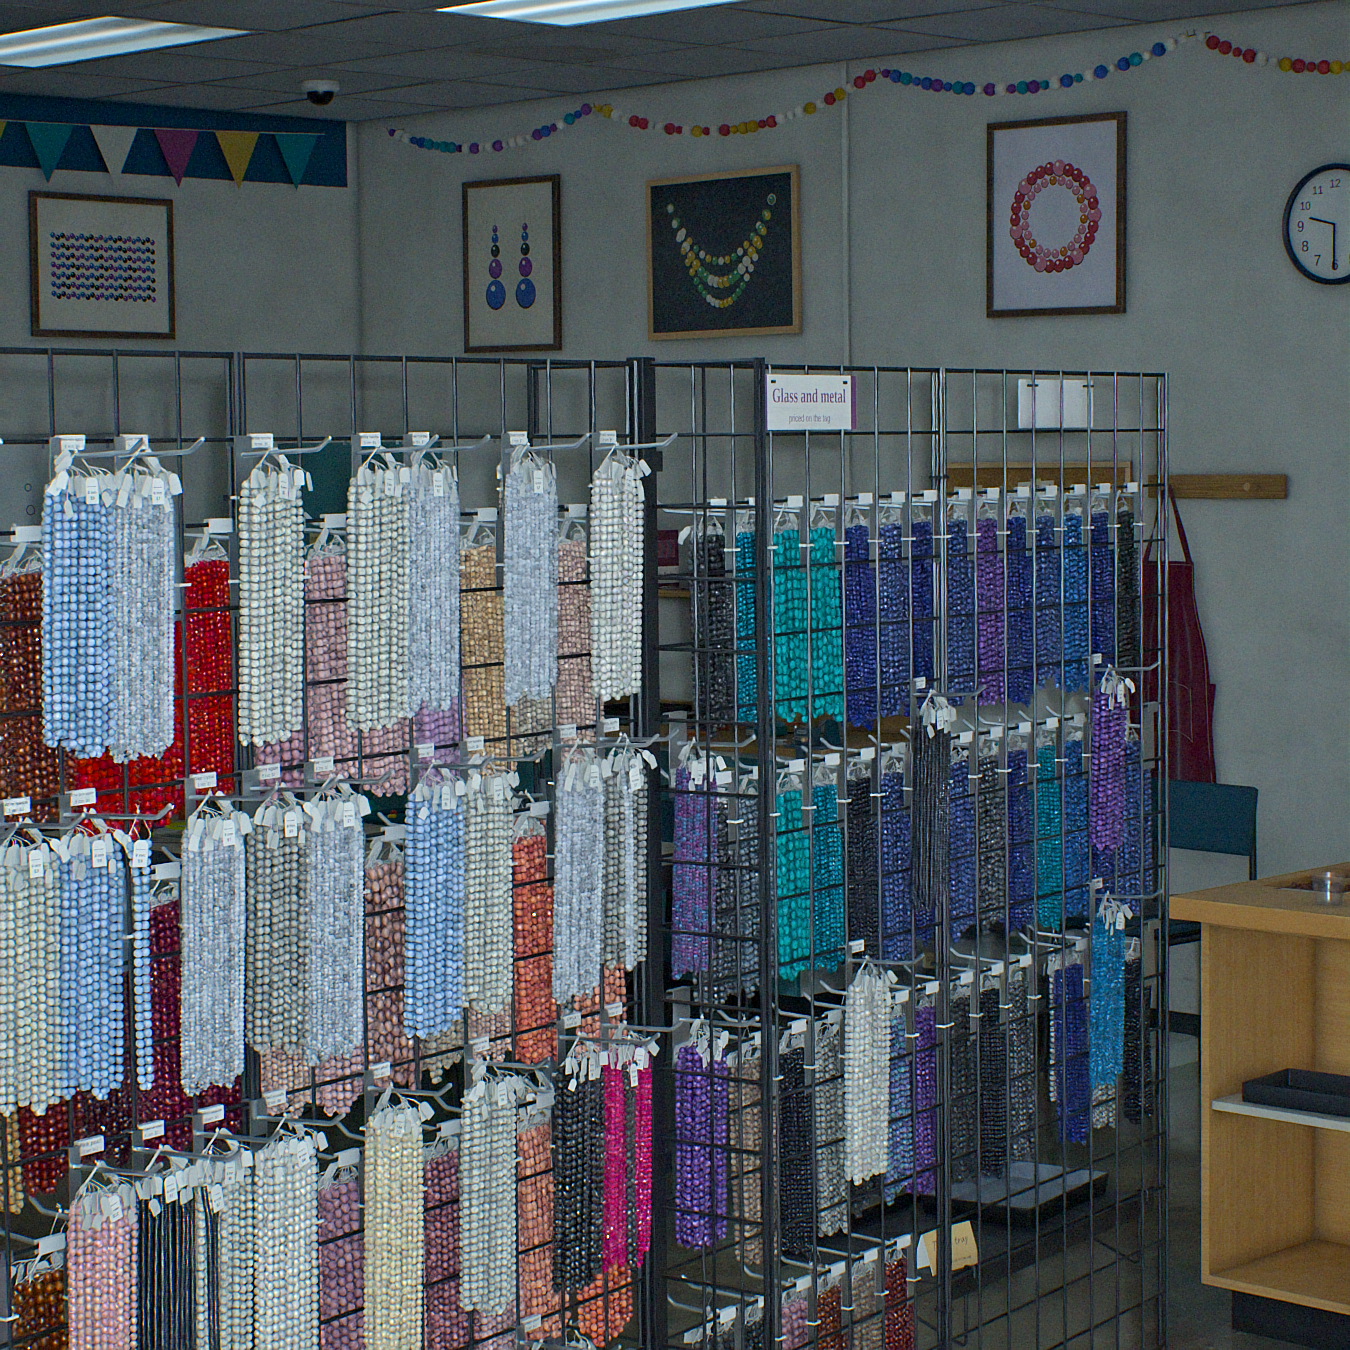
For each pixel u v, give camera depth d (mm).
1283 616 9053
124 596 2675
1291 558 9022
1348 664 8910
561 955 3197
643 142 10753
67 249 10889
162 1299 2725
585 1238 3233
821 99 10071
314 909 2879
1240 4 8880
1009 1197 4035
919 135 9895
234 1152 2808
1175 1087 8799
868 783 3771
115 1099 2750
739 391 10508
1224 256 9120
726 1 8720
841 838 3744
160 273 11175
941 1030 3897
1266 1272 6401
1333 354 8883
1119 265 9357
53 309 10858
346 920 2914
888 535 3786
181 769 2807
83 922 2638
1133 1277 6822
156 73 10190
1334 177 8820
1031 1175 4486
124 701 2682
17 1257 7109
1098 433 9476
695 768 3366
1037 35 9515
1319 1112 6235
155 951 2792
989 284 9707
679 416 10712
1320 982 6617
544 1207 3264
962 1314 6551
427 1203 3127
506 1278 3132
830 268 10190
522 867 3226
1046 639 4108
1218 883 9269
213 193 11347
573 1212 3220
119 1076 2681
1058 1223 4248
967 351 9812
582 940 3210
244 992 2868
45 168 10798
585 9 8858
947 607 3857
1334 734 8957
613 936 3258
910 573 3786
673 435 3201
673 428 10735
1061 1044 4209
